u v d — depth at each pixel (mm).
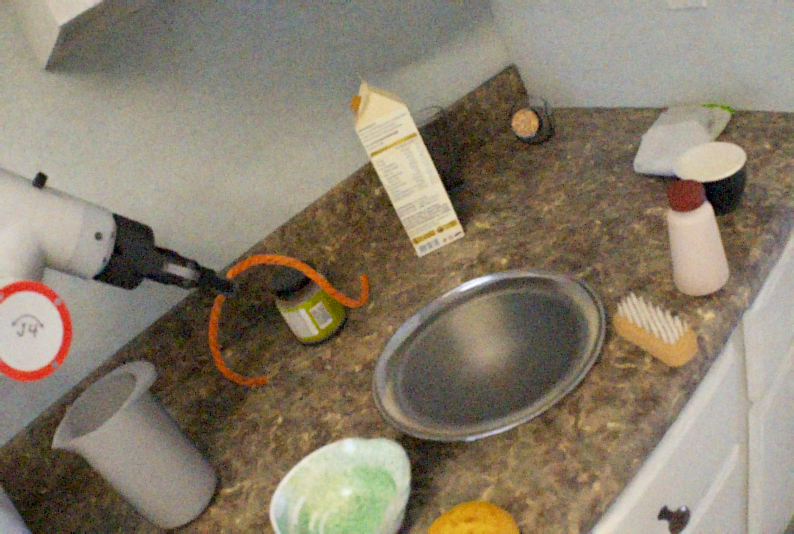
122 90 773
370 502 518
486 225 877
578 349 585
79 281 783
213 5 823
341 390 702
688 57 851
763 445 699
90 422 608
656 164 750
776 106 773
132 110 787
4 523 405
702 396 539
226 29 842
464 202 970
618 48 949
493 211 903
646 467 503
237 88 870
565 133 1026
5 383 735
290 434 672
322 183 977
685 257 551
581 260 706
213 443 717
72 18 462
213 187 876
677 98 918
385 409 626
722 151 657
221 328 898
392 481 506
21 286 417
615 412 499
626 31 913
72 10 459
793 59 702
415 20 1024
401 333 727
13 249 503
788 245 637
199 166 858
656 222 697
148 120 803
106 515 675
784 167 659
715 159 670
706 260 541
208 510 615
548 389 559
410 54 1030
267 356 838
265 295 931
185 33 808
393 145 810
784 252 631
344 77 966
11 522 417
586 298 633
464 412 584
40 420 755
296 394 733
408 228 865
